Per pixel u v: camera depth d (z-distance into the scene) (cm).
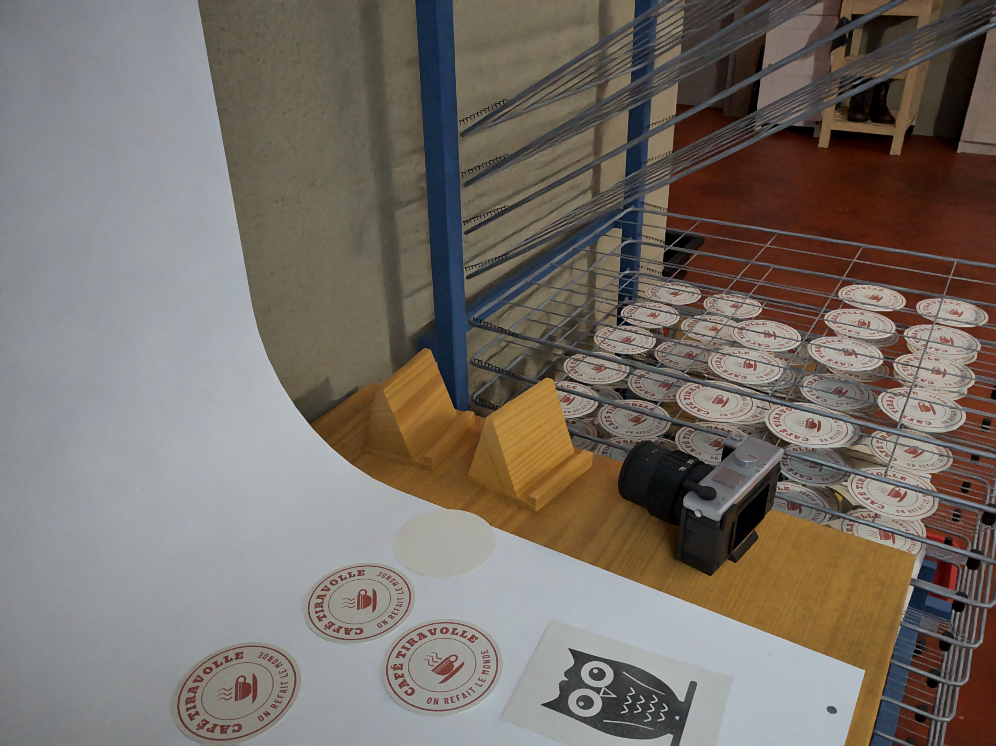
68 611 66.1
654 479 74.9
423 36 88.5
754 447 76.4
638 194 87.6
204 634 68.0
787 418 96.9
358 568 74.4
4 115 59.3
